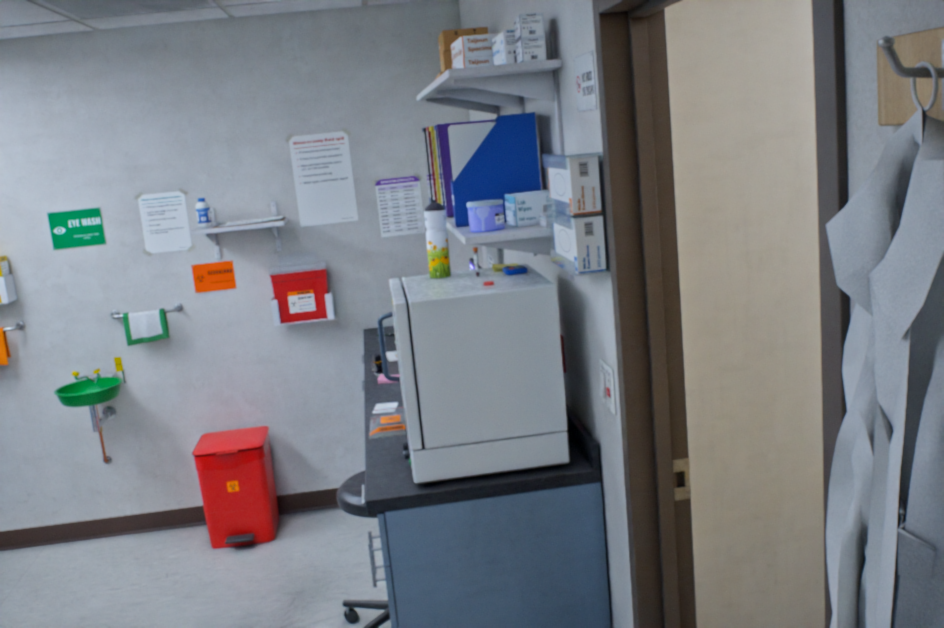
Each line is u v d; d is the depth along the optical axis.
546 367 2.331
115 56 4.093
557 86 2.354
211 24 4.119
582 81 2.100
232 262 4.318
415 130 4.315
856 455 0.874
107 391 4.040
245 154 4.240
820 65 1.000
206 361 4.390
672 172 1.942
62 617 3.698
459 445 2.345
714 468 2.319
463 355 2.299
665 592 2.102
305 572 3.909
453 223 2.678
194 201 4.249
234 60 4.159
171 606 3.713
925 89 0.808
